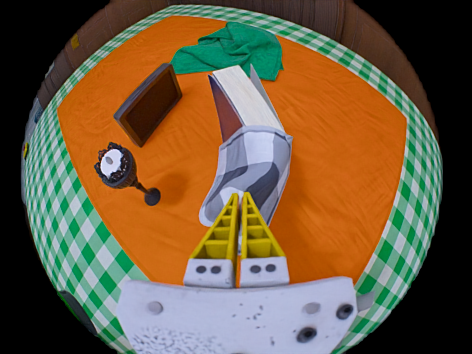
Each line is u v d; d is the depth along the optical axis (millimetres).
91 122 439
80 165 387
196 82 449
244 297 58
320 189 330
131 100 305
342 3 371
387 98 415
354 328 208
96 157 390
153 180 357
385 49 449
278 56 452
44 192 370
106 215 335
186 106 419
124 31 726
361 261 270
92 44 678
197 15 662
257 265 77
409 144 352
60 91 590
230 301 57
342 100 407
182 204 336
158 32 617
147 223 326
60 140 437
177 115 411
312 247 293
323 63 466
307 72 447
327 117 388
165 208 335
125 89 472
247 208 123
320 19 554
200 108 414
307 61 468
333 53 494
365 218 300
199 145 378
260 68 443
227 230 103
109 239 317
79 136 426
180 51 492
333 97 411
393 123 378
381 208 303
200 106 416
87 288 271
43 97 538
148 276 289
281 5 615
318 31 625
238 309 54
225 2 770
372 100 408
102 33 676
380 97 414
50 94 600
